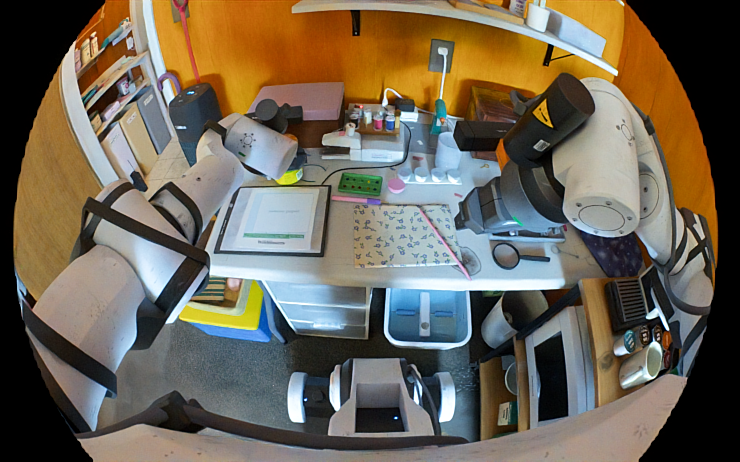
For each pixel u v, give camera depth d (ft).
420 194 2.339
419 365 3.864
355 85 2.857
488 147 1.076
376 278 1.933
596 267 1.948
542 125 0.572
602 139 0.477
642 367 1.003
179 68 2.511
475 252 2.037
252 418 3.358
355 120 2.685
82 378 0.295
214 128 1.158
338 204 2.273
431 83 2.773
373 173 2.468
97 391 0.337
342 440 0.358
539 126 0.583
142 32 4.863
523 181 0.788
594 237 2.078
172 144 6.815
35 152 1.713
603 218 0.520
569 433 0.168
